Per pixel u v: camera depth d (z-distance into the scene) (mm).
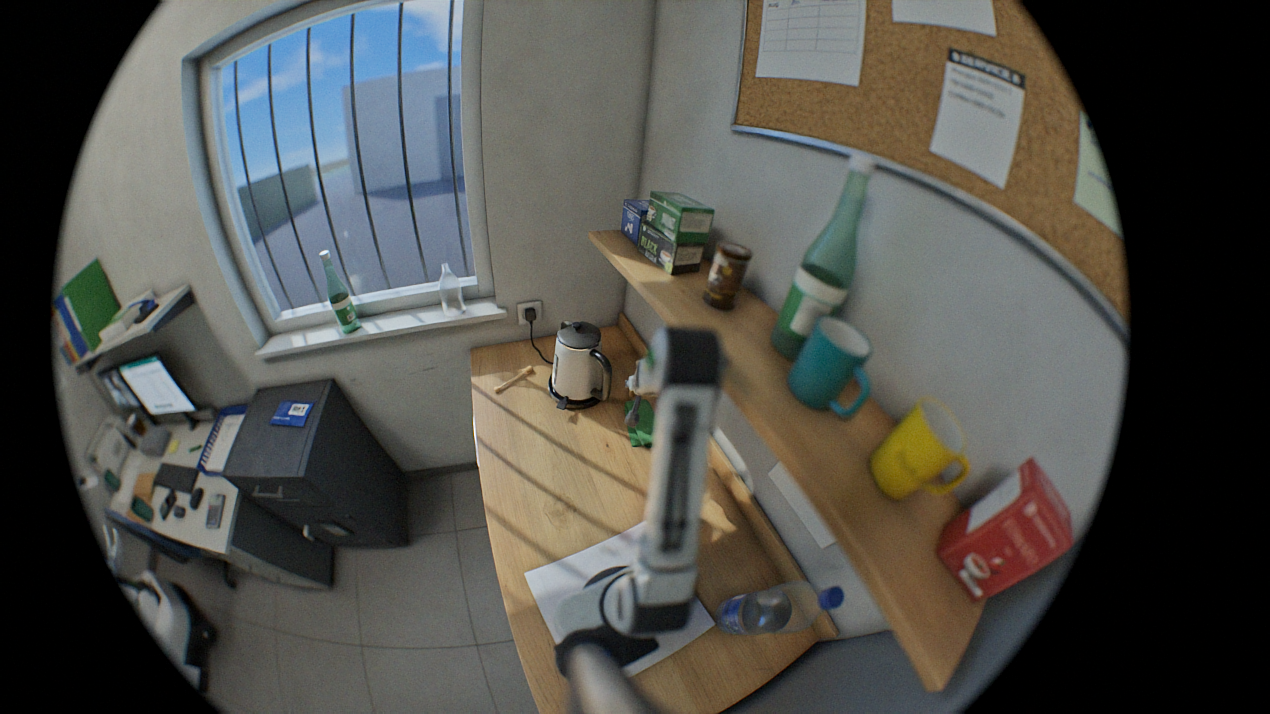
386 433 1148
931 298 219
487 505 595
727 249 421
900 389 270
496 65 554
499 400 859
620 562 496
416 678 541
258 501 552
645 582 216
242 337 635
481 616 874
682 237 522
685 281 552
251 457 530
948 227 179
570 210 871
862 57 190
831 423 282
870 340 317
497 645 770
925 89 134
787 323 362
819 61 252
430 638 728
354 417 986
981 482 126
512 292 972
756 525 539
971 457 150
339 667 431
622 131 766
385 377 981
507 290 961
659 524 229
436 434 1255
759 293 527
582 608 302
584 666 133
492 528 550
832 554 346
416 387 1060
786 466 258
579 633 267
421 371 1026
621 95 696
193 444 505
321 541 749
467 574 1031
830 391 276
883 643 146
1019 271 95
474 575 1034
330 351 832
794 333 354
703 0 394
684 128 621
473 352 1022
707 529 565
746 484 603
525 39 530
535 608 416
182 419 542
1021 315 97
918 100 151
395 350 935
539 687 276
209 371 601
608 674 104
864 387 231
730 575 467
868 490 203
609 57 617
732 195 540
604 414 844
